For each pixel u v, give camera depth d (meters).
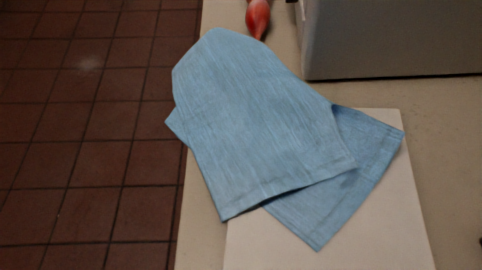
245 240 0.399
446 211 0.417
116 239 1.184
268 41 0.592
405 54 0.486
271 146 0.458
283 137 0.463
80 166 1.350
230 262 0.387
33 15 1.866
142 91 1.547
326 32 0.456
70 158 1.372
